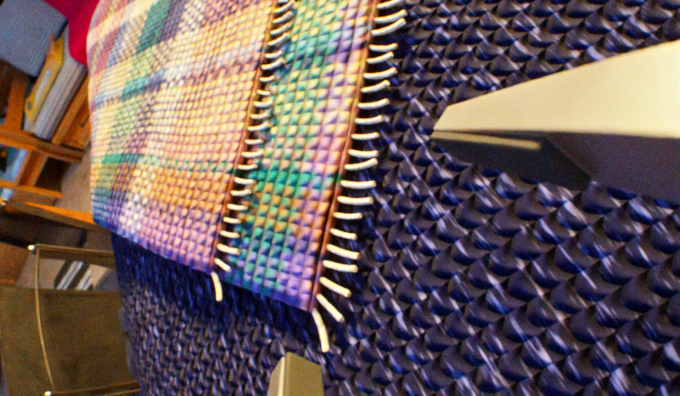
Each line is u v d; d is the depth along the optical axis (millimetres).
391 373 162
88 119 1901
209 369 229
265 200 216
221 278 225
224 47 266
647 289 115
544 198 140
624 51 131
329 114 200
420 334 158
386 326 167
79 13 1661
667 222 115
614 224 125
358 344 174
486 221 151
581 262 129
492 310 143
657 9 124
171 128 291
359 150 194
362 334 173
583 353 123
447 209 161
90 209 1926
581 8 142
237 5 269
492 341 141
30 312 885
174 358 251
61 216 1193
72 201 2133
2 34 1711
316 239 189
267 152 225
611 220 125
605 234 126
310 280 187
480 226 152
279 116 224
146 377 274
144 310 285
